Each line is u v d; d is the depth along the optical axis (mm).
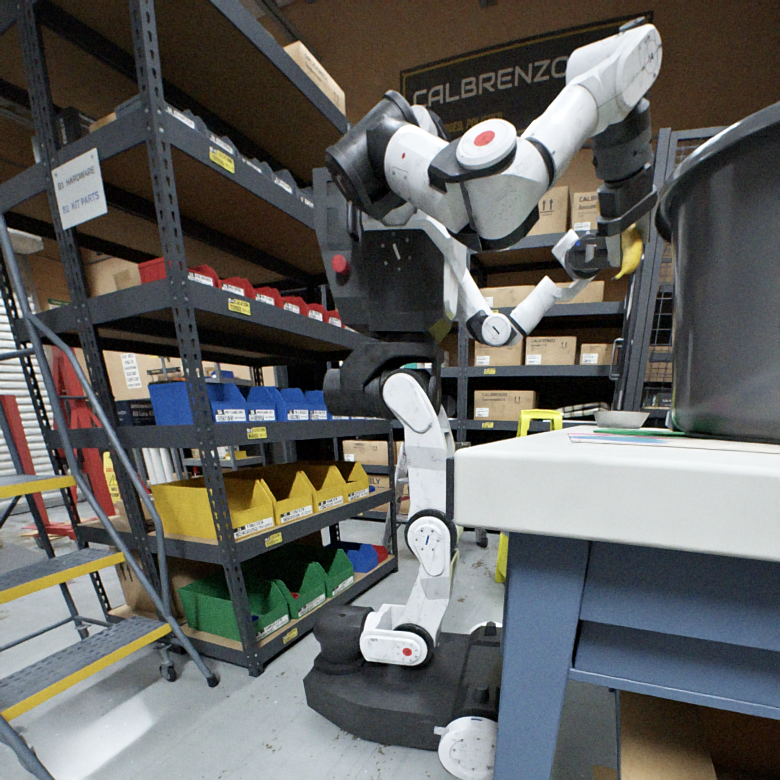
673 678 263
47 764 1057
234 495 1511
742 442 366
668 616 222
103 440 1288
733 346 335
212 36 1003
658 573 215
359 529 3440
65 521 3768
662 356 1407
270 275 1964
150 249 1566
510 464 186
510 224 522
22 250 3612
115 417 1259
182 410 1183
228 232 1465
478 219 525
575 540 217
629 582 222
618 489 174
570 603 232
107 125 857
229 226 1417
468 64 2478
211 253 1653
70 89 1128
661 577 215
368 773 1084
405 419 902
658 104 2258
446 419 1031
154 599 1315
